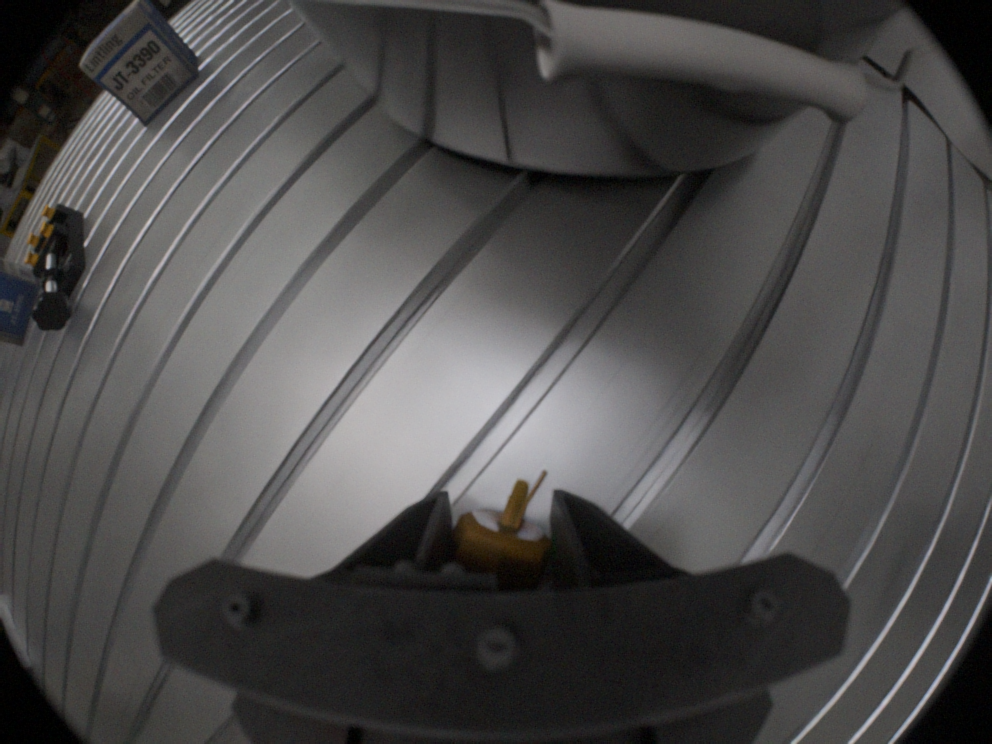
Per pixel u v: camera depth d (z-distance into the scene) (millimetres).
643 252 150
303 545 135
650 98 77
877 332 117
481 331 141
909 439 110
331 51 101
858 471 110
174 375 159
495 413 136
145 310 172
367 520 134
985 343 103
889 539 100
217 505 144
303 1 66
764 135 98
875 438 110
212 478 146
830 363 120
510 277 143
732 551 114
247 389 151
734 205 136
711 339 129
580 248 141
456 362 140
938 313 111
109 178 223
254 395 150
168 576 141
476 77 82
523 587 97
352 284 152
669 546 119
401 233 153
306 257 158
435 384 140
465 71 80
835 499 110
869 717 79
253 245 164
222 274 165
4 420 205
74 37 1008
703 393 138
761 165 138
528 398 146
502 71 77
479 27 62
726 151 105
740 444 121
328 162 167
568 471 128
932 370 111
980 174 160
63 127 1910
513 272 143
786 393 121
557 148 110
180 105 217
